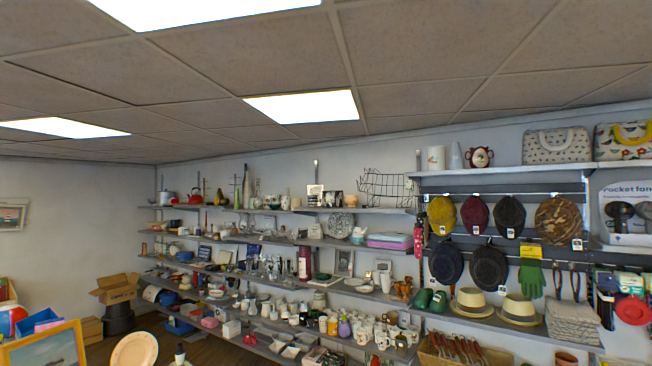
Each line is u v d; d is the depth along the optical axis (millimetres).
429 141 2230
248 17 789
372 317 2422
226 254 3496
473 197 1851
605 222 1538
